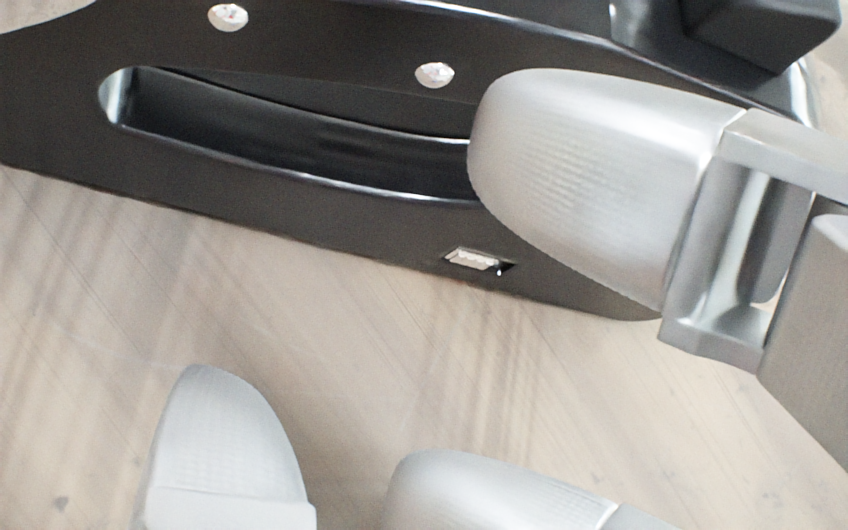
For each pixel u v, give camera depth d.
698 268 0.134
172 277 0.248
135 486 0.228
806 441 0.326
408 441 0.263
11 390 0.223
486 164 0.147
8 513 0.214
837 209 0.124
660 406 0.303
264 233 0.263
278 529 0.098
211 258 0.254
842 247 0.116
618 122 0.136
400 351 0.270
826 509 0.321
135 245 0.247
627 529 0.157
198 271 0.252
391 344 0.269
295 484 0.110
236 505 0.100
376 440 0.259
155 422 0.235
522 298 0.293
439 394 0.271
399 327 0.272
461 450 0.269
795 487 0.318
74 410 0.228
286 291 0.261
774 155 0.126
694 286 0.135
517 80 0.147
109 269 0.242
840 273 0.116
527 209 0.144
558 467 0.280
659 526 0.159
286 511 0.100
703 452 0.305
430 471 0.168
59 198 0.242
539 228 0.143
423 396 0.269
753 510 0.307
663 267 0.135
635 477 0.291
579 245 0.140
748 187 0.132
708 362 0.317
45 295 0.233
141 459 0.231
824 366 0.117
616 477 0.288
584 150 0.137
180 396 0.117
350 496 0.251
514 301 0.291
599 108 0.138
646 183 0.133
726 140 0.129
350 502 0.250
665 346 0.311
